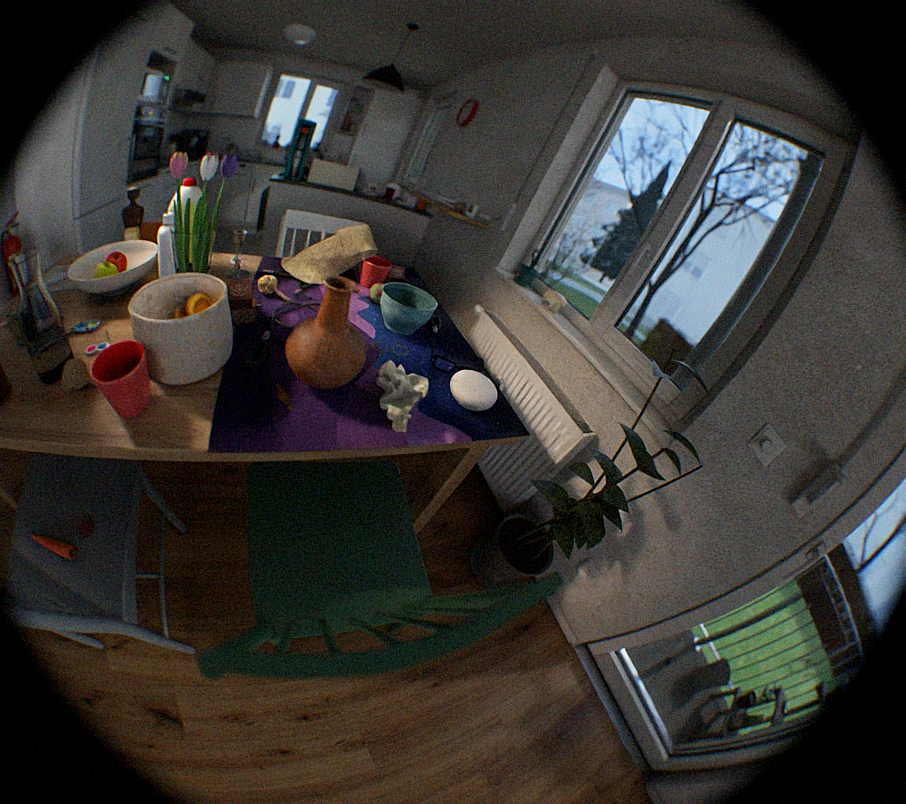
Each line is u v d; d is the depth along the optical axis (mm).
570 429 964
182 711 283
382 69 1277
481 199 1601
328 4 769
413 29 1095
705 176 635
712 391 728
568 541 786
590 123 975
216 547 750
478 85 1586
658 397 905
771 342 478
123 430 287
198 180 2074
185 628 495
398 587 574
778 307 510
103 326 368
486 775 434
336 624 459
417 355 773
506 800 344
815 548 315
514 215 1361
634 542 817
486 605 386
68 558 208
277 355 563
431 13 876
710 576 560
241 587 701
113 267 402
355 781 336
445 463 841
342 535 617
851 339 260
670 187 766
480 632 217
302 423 473
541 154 1161
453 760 473
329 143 2862
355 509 681
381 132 2647
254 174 2410
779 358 460
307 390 532
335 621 463
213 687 405
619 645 812
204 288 461
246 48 1361
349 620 467
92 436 244
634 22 429
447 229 1947
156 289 377
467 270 1728
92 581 225
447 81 2038
